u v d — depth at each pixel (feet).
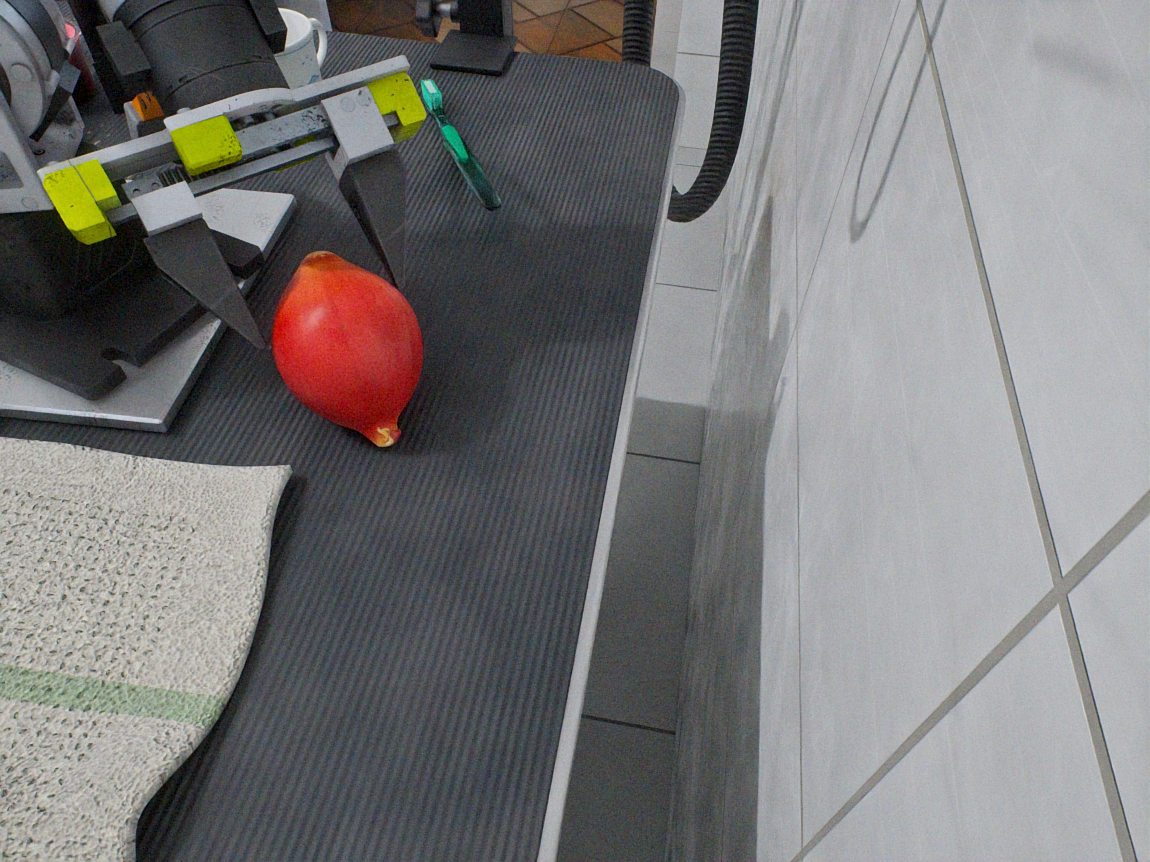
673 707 3.098
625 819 2.837
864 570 0.898
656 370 4.280
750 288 2.688
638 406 4.109
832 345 1.245
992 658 0.563
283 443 1.307
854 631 0.902
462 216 1.720
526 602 1.129
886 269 0.996
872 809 0.762
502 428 1.336
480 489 1.254
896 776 0.712
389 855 0.920
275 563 1.162
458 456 1.296
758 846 1.250
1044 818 0.472
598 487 1.261
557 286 1.576
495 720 1.021
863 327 1.067
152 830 0.933
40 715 1.003
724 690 1.877
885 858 0.711
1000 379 0.617
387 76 1.246
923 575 0.716
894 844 0.695
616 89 2.094
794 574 1.274
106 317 1.398
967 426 0.667
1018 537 0.551
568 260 1.630
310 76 1.844
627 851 2.771
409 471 1.274
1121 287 0.473
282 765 0.981
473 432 1.329
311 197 1.754
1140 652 0.407
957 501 0.665
